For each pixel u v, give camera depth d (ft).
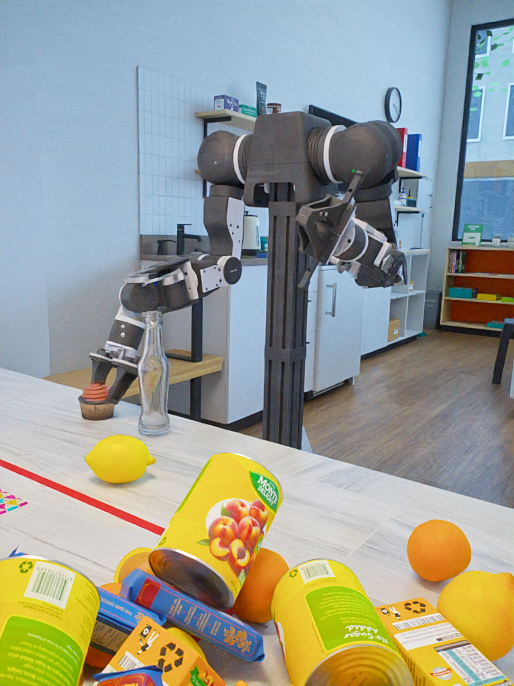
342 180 3.387
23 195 7.904
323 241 2.617
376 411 11.539
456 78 20.888
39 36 8.028
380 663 1.244
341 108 15.150
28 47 7.700
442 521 1.871
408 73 18.340
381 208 3.403
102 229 9.321
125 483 2.549
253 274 9.533
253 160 3.621
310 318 11.285
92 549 2.024
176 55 10.153
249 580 1.606
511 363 16.277
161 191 10.237
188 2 10.227
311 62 13.698
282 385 3.881
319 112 13.917
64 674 1.045
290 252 3.672
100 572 1.891
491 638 1.458
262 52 12.124
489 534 2.199
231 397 9.476
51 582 1.124
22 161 7.830
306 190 3.441
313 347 11.536
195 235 10.186
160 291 3.623
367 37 15.804
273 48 12.417
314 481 2.620
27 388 3.988
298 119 3.408
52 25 8.166
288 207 3.630
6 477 2.581
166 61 9.981
